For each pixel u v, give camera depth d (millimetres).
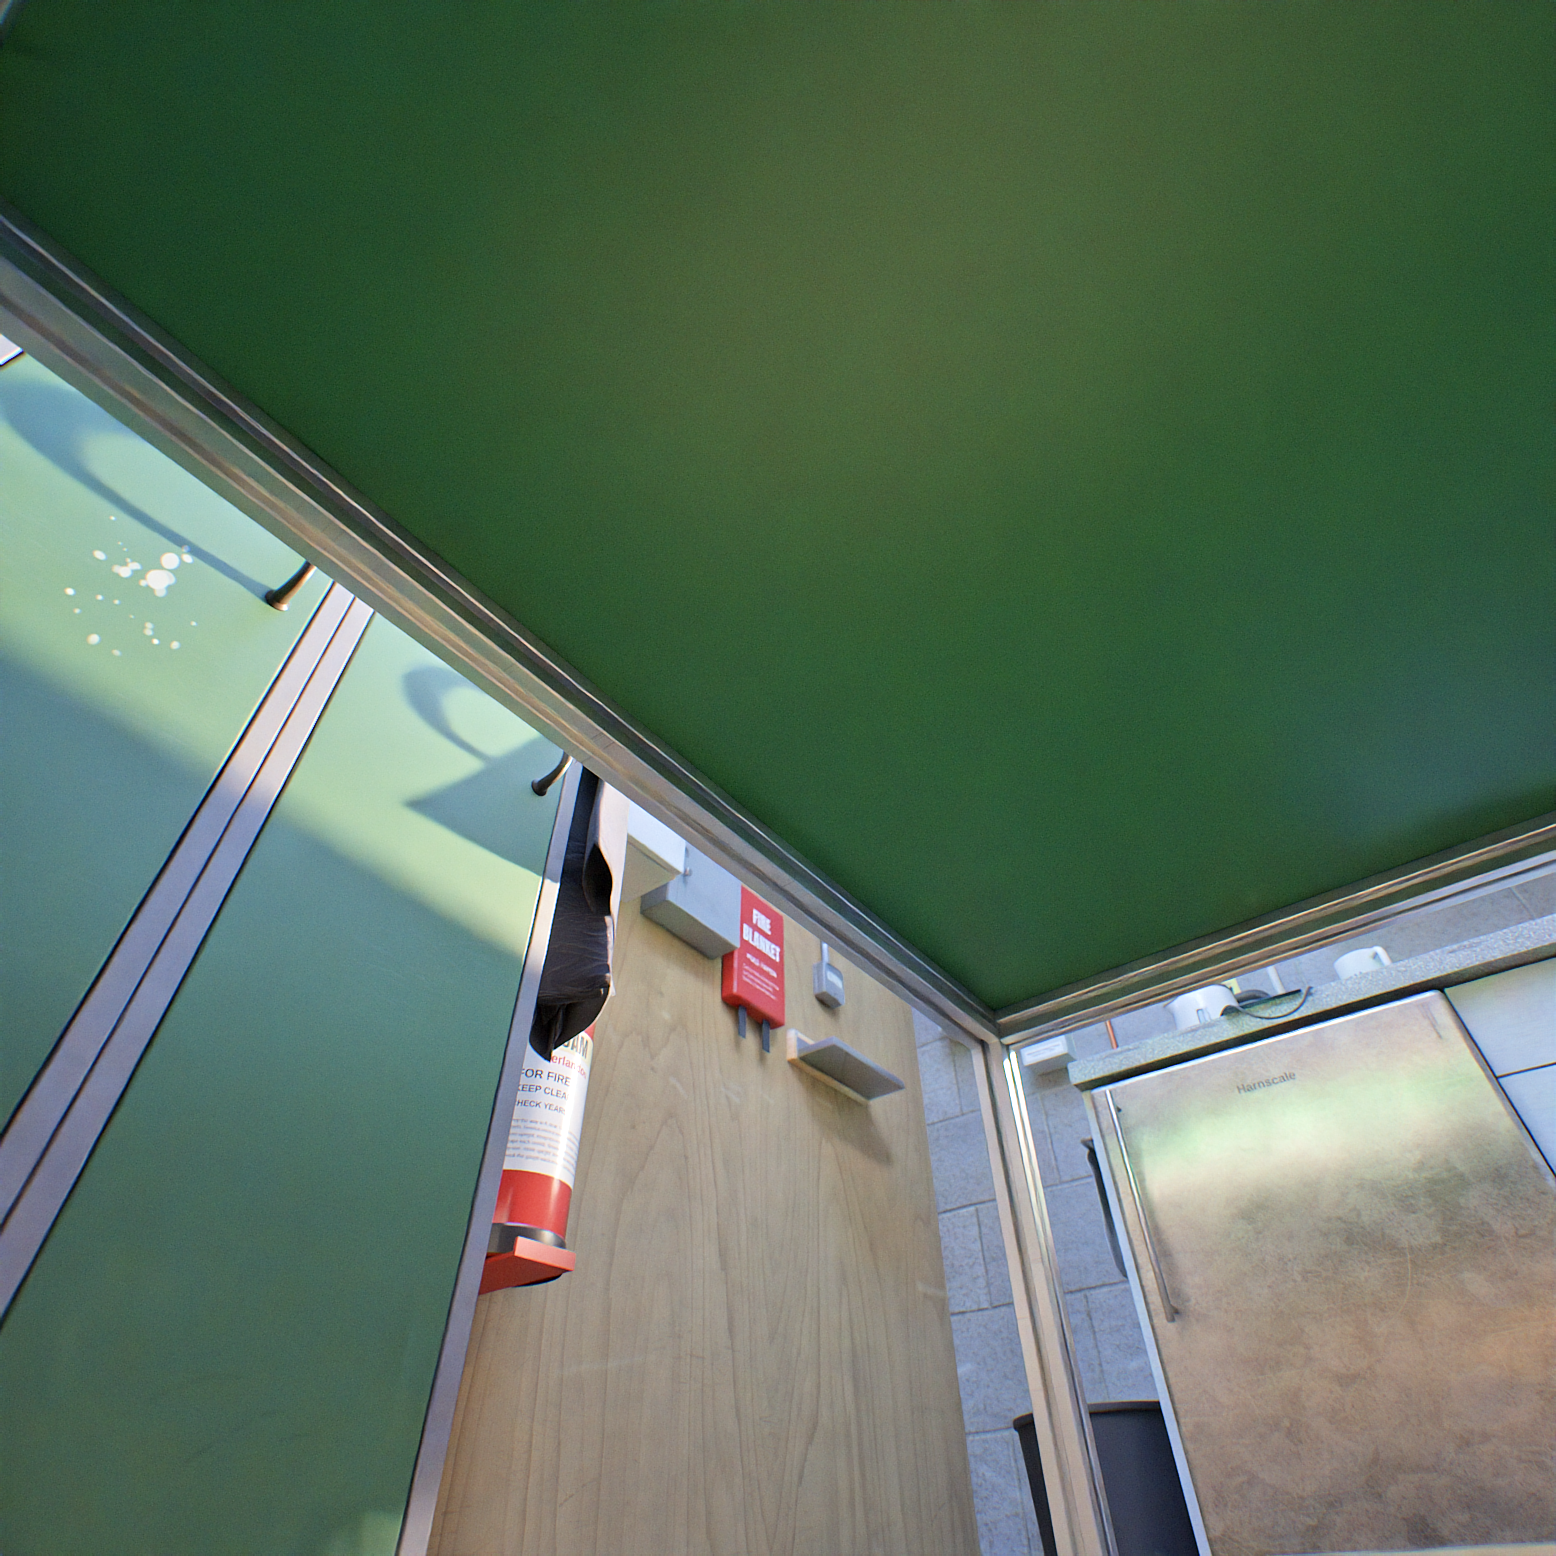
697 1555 1202
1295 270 550
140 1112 515
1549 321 579
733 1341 1425
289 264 527
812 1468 1451
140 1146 508
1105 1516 877
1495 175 518
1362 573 719
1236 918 1091
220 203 504
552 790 953
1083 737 847
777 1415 1437
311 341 559
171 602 670
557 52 460
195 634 675
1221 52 471
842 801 902
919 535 679
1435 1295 1115
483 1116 708
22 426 631
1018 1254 1037
